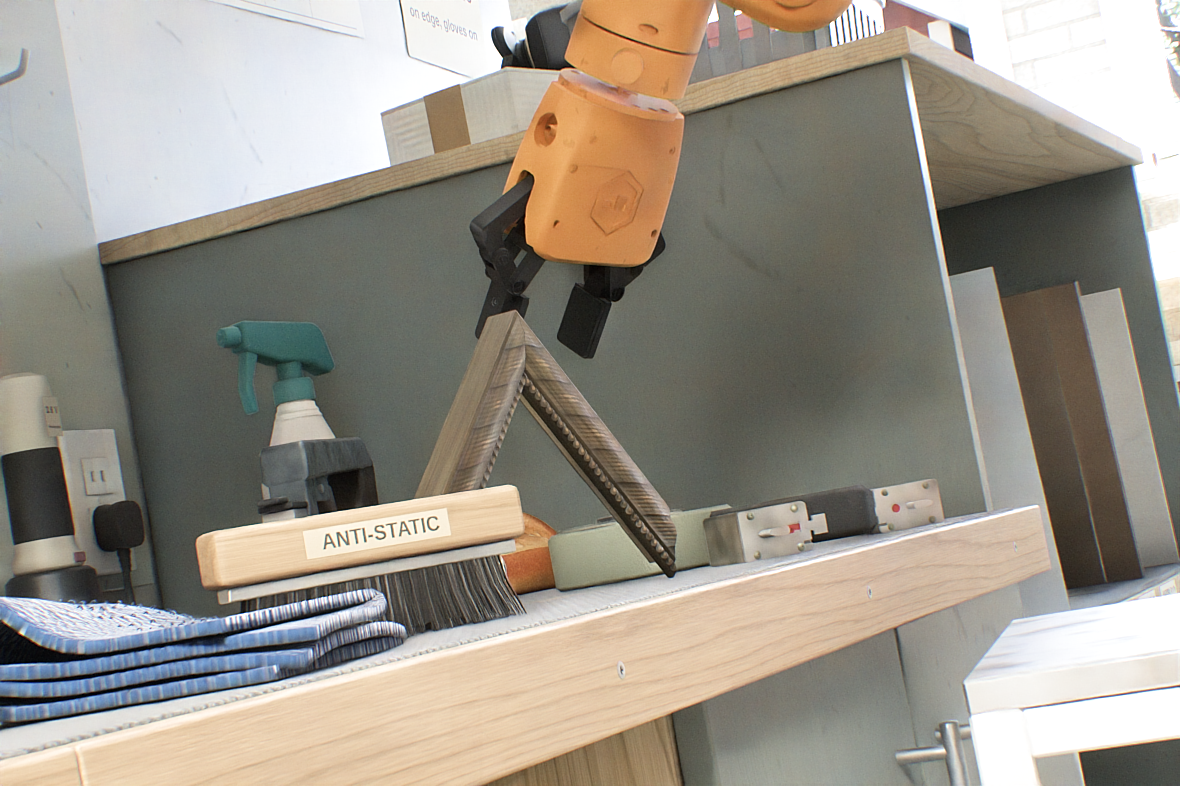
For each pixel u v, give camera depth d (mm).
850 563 1159
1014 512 1508
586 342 1402
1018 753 1011
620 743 1010
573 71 1354
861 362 1641
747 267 1677
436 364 1786
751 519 1268
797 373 1661
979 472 1606
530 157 1323
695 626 948
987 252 2543
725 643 976
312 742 658
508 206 1318
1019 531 1509
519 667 790
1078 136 2188
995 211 2539
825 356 1652
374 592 833
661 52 1297
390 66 2486
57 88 1880
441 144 2160
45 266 1817
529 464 1753
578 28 1316
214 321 1872
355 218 1815
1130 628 1151
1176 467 2460
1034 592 2232
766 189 1670
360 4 2449
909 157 1624
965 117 1948
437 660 736
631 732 1008
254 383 1857
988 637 1464
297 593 933
